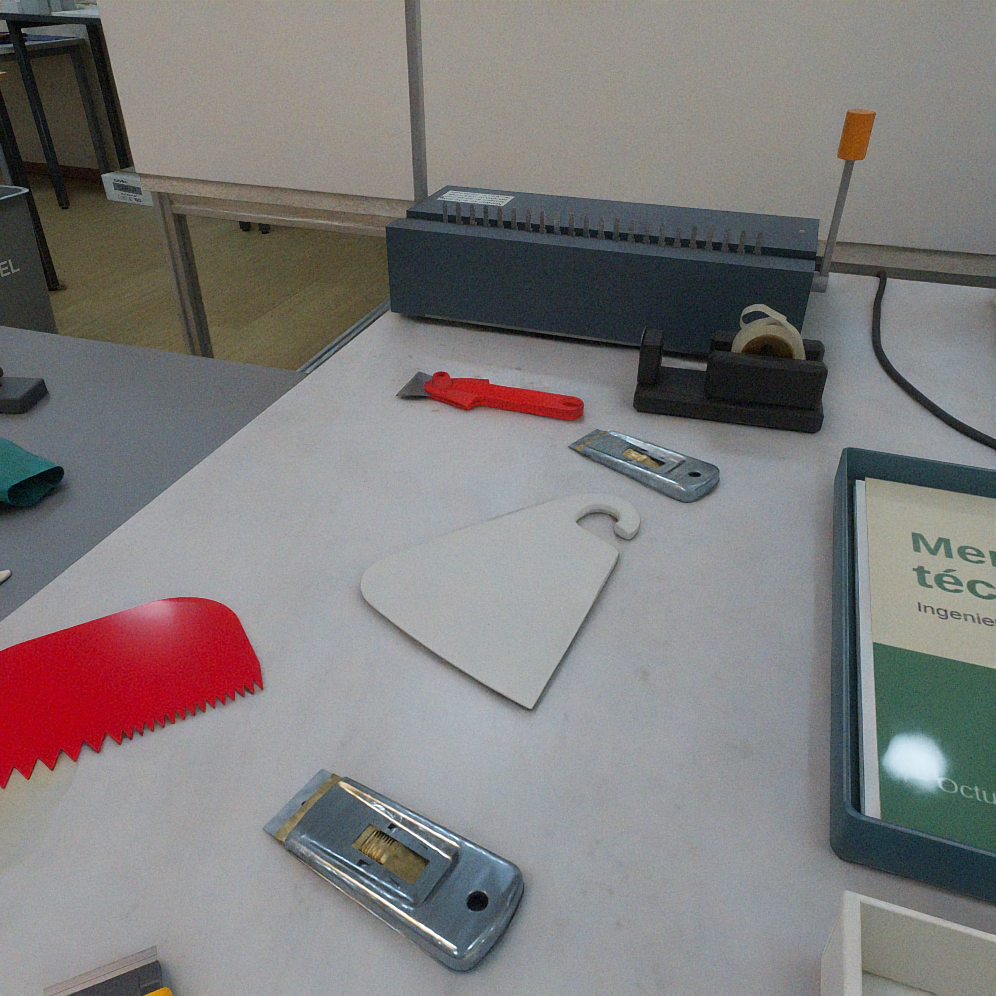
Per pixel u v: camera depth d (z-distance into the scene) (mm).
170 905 342
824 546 547
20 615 486
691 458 620
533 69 1325
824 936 333
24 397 1033
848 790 355
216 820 374
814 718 426
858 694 433
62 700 429
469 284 820
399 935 332
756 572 524
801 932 335
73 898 344
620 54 1275
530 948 328
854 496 588
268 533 555
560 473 620
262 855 360
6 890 347
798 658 462
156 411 1044
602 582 505
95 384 1106
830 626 483
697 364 782
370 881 342
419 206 867
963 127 1188
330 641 470
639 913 340
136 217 4382
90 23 3854
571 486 605
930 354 804
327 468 623
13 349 1196
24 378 1068
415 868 353
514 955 326
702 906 343
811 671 454
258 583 512
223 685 438
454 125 1409
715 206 1346
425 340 825
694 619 487
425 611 483
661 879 353
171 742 410
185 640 466
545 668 446
